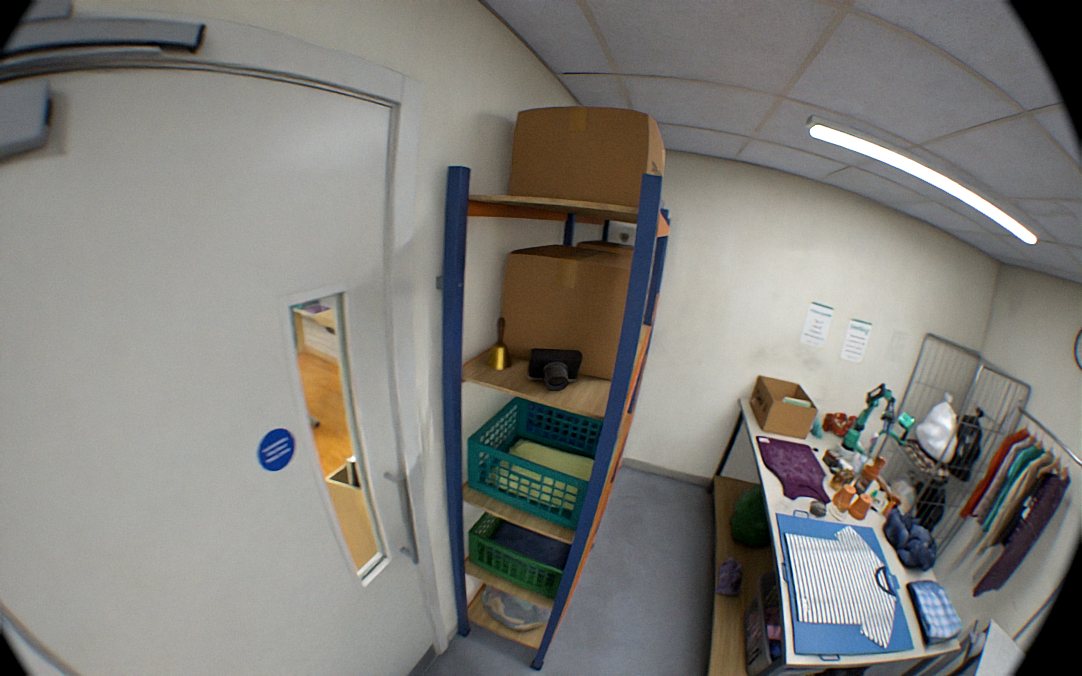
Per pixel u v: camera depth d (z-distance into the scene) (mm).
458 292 793
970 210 667
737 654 1036
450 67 626
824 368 1898
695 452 2501
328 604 597
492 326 1120
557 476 917
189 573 299
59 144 94
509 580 1175
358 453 704
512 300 974
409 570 917
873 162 923
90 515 167
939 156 520
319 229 479
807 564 867
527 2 614
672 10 542
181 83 205
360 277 586
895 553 765
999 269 884
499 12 671
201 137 261
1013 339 742
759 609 1093
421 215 695
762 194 1813
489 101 798
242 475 409
